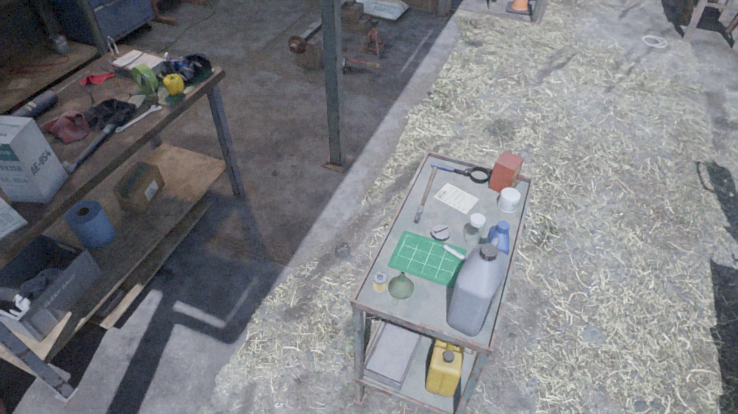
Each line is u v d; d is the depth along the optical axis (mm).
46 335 2023
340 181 3068
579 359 2237
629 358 2243
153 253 2514
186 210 2565
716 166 3261
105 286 2208
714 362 2231
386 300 1517
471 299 1299
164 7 4892
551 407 2075
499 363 2218
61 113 2090
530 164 3231
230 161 2751
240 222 2803
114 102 2083
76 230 2259
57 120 1988
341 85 2768
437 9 4875
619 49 4442
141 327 2305
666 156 3326
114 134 1988
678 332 2344
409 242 1684
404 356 1998
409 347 2027
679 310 2429
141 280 2391
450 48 4357
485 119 3589
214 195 2957
